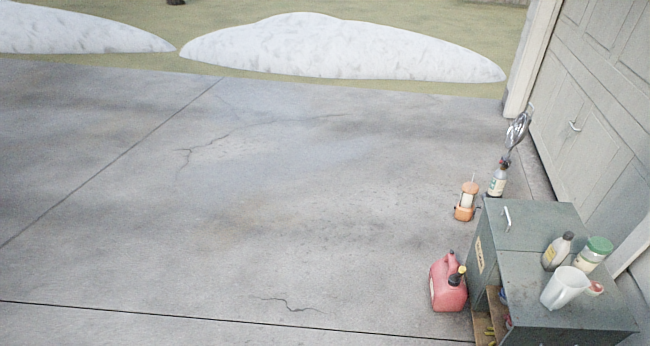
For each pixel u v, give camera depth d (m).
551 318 0.793
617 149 1.311
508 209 1.078
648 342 0.898
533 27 2.091
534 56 2.222
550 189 1.930
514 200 1.115
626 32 1.319
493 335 1.180
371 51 2.918
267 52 2.923
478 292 1.160
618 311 0.819
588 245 0.833
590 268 0.868
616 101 1.345
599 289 0.839
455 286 1.159
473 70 3.038
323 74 2.950
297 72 2.955
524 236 0.991
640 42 1.227
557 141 1.890
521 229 1.013
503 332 0.971
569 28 1.861
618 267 1.007
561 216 1.068
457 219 1.685
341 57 2.898
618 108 1.327
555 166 1.885
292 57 2.909
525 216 1.058
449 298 1.201
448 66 2.991
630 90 1.260
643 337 0.917
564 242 0.811
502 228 1.011
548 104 2.074
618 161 1.297
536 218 1.054
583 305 0.826
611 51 1.420
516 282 0.866
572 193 1.654
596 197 1.431
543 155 2.081
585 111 1.595
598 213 1.405
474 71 3.043
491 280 1.070
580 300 0.836
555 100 1.974
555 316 0.798
